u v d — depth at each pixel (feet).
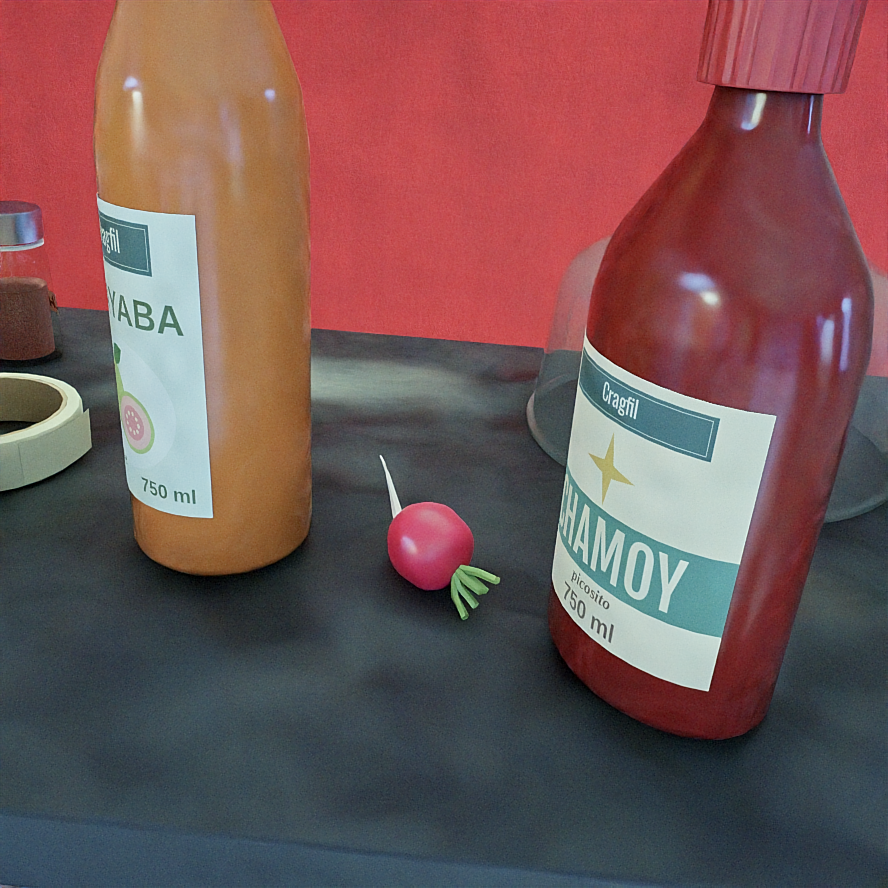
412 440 1.530
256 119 0.899
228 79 0.874
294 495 1.123
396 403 1.671
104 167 0.921
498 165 5.197
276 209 0.948
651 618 0.860
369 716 0.922
